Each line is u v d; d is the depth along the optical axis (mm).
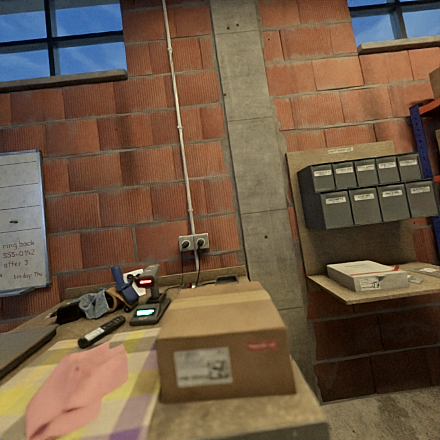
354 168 762
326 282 753
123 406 287
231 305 353
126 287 646
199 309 353
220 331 289
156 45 935
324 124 921
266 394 278
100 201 880
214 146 906
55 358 424
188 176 894
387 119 929
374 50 940
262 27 951
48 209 875
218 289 450
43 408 288
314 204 766
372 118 926
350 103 929
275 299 842
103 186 885
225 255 873
